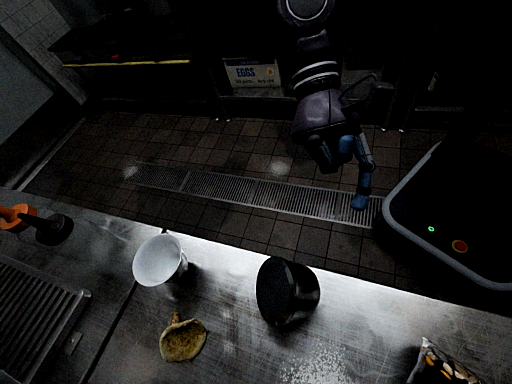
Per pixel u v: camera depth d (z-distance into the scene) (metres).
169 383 0.324
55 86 2.008
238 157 1.603
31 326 0.406
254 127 1.723
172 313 0.372
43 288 0.421
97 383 0.343
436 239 0.850
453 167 0.977
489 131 1.308
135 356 0.351
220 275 0.387
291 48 0.320
